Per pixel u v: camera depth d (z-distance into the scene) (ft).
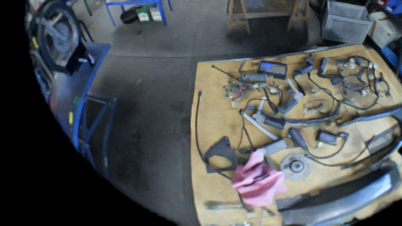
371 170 1.255
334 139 1.764
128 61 5.256
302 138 1.815
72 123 1.242
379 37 6.425
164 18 7.373
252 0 8.056
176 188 1.971
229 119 2.126
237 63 3.121
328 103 2.388
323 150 1.702
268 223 0.717
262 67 3.074
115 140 2.503
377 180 0.949
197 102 2.273
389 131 1.754
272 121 2.024
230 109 2.276
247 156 1.648
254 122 2.066
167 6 9.022
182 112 4.030
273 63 3.133
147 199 1.181
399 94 2.345
